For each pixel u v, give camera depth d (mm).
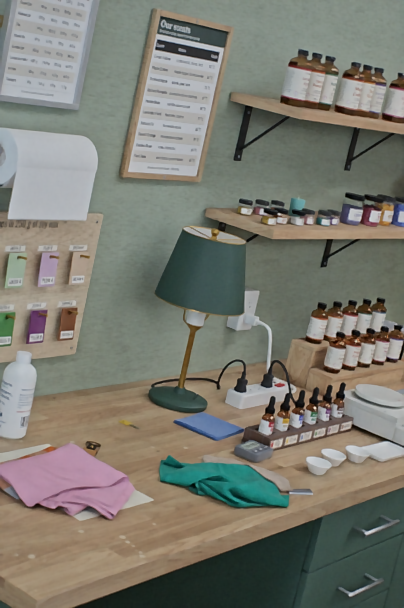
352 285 3811
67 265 2687
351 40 3378
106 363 2931
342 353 3307
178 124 2865
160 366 3114
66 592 1880
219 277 2795
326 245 3598
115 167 2743
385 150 3721
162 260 2987
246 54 3010
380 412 3007
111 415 2742
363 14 3388
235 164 3112
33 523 2089
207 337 3246
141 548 2087
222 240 2946
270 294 3437
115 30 2610
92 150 2471
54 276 2637
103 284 2833
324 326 3343
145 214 2880
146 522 2200
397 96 3358
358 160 3608
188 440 2692
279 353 3575
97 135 2664
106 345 2910
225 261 2798
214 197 3082
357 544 2759
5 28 2345
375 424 3017
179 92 2832
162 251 2976
